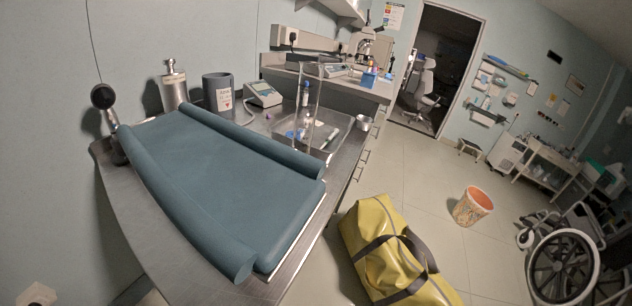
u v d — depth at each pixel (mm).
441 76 5114
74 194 227
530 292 487
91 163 267
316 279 742
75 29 142
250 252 98
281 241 120
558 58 913
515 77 1457
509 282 607
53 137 165
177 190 124
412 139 2354
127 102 325
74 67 173
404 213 1172
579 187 907
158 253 164
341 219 990
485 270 728
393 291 520
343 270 795
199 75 509
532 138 1431
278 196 155
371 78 621
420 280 499
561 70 951
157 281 135
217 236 100
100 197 301
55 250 159
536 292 427
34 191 125
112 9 194
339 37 1487
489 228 1040
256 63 735
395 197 1312
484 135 2055
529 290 502
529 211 1209
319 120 590
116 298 329
